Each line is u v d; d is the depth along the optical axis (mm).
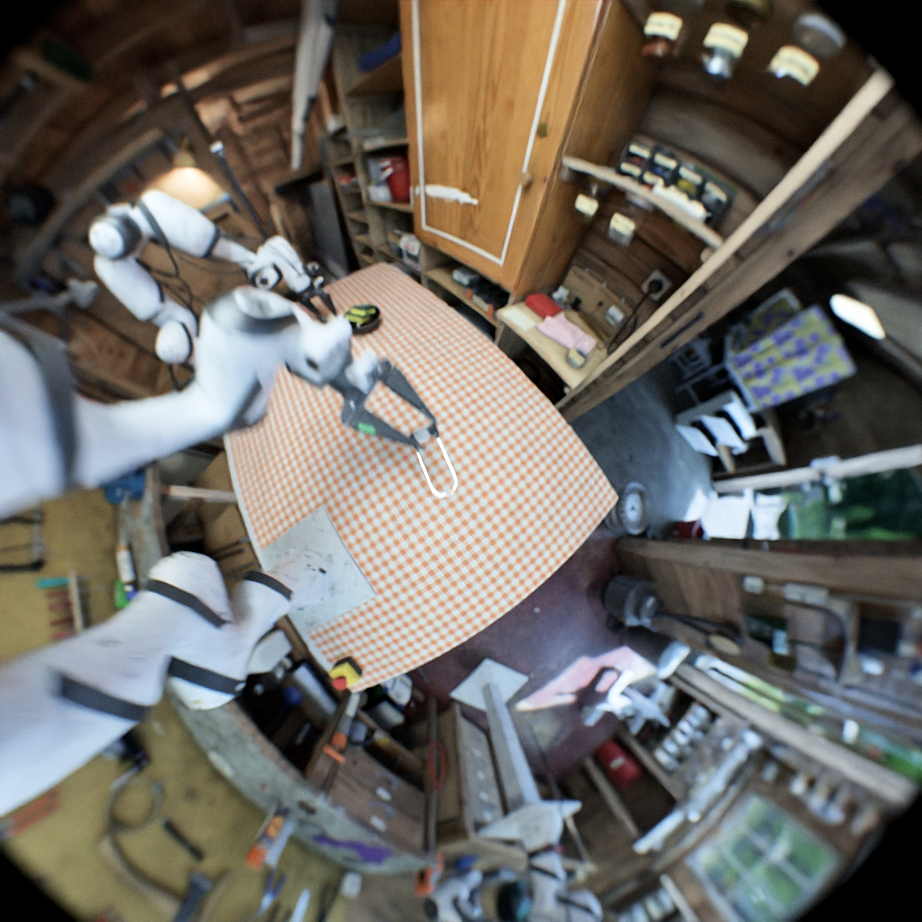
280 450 556
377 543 491
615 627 981
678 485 1286
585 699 801
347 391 259
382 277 798
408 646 413
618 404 1502
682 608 625
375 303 733
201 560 164
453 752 484
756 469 753
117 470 53
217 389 134
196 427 126
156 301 179
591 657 928
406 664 396
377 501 520
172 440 101
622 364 576
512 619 1067
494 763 493
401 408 591
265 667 406
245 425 186
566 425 581
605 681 836
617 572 1049
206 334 100
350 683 330
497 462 549
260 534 484
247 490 519
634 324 428
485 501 522
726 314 1109
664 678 727
